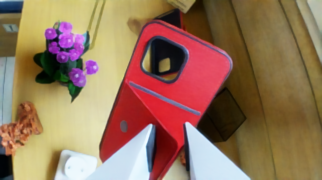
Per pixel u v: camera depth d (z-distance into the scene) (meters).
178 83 0.155
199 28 0.504
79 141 0.318
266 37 0.361
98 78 0.363
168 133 0.119
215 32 0.510
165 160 0.120
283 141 0.332
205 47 0.141
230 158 0.424
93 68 0.249
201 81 0.152
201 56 0.145
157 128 0.126
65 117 0.320
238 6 0.425
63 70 0.288
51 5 0.366
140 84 0.159
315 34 0.248
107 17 0.409
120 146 0.158
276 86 0.347
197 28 0.501
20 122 0.269
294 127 0.311
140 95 0.159
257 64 0.388
